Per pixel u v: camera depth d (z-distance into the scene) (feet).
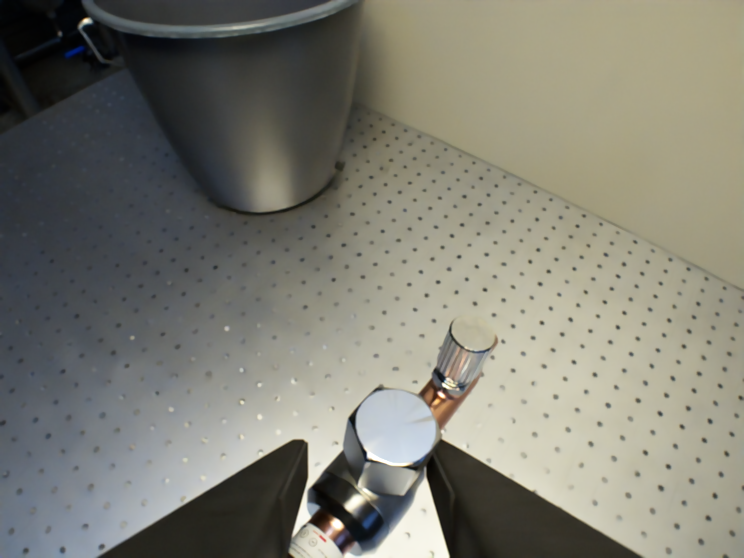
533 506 0.314
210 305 1.726
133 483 1.334
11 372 1.528
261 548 0.279
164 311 1.704
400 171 2.212
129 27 1.204
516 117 2.007
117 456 1.379
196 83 1.368
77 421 1.439
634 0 1.434
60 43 8.796
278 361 1.597
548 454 1.428
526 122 1.993
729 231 1.727
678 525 1.303
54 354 1.578
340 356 1.617
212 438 1.429
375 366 1.598
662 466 1.406
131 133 2.351
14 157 2.228
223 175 1.748
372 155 2.279
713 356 1.651
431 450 0.412
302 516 1.303
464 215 2.048
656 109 1.618
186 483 1.343
